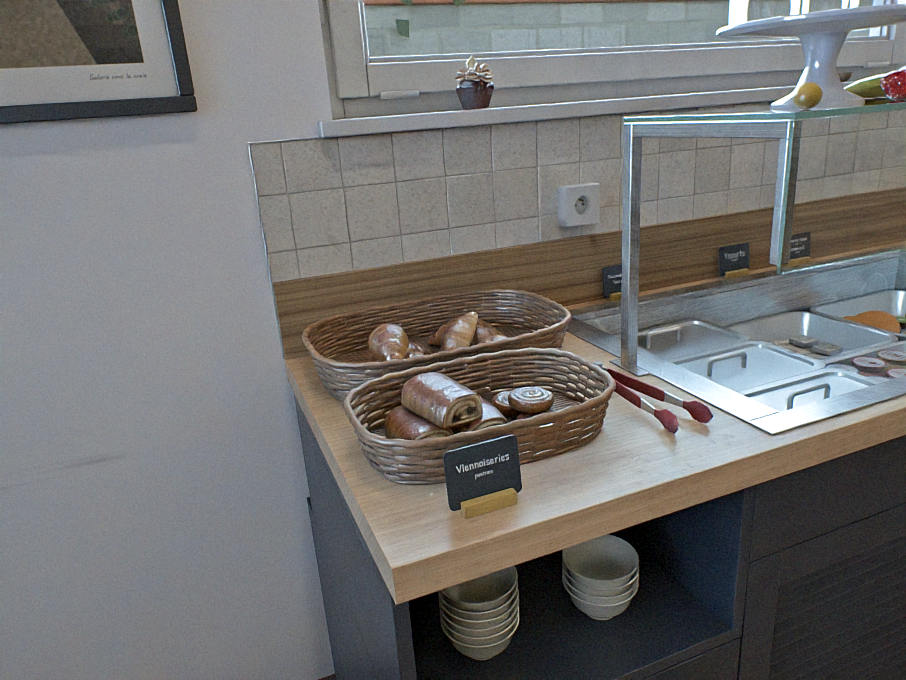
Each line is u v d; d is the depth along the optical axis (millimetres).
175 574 1322
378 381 959
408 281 1317
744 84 1653
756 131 770
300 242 1229
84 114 1034
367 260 1287
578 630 958
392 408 976
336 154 1210
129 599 1300
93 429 1188
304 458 1273
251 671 1450
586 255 1457
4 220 1051
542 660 911
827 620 1034
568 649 926
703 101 1448
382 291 1302
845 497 954
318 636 1490
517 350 1034
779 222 763
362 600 898
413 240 1311
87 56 1023
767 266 1669
